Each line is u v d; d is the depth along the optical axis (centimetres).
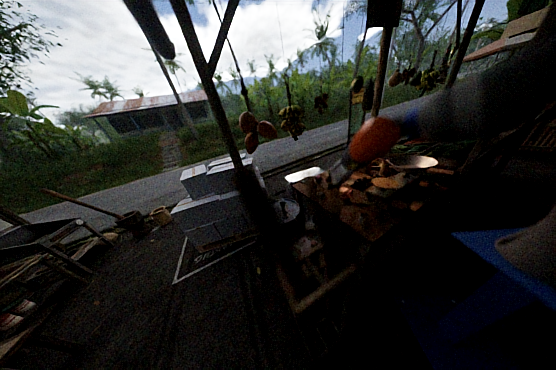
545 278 41.3
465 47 174.8
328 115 1317.6
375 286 113.1
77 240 277.7
